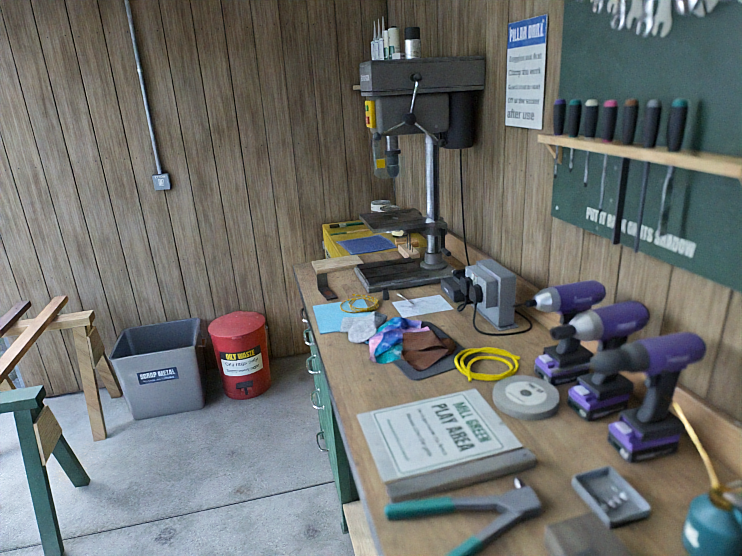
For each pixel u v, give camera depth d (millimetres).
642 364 865
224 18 2435
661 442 934
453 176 2070
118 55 2373
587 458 961
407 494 885
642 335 1123
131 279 2751
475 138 1817
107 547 1868
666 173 964
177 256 2774
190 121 2555
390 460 987
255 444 2398
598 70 1108
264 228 2844
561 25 1243
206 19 2417
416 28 1883
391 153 1732
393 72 1584
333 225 2810
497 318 1484
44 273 2624
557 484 904
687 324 992
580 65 1165
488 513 853
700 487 872
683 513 822
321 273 2019
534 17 1339
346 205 2919
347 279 1940
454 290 1657
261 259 2901
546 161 1399
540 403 1103
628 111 979
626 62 1022
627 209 1084
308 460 2274
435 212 1843
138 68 2396
